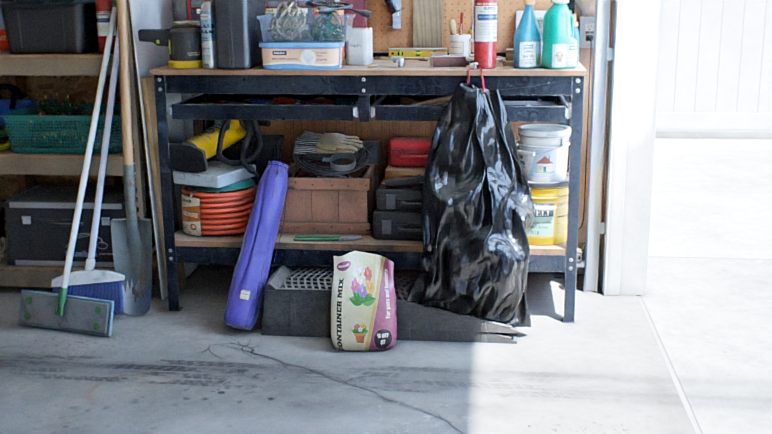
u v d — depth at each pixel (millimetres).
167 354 3226
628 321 3494
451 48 3673
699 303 3679
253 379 3017
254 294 3400
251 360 3168
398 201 3537
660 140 7342
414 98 3809
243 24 3336
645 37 3544
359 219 3638
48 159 3697
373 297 3191
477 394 2893
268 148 3856
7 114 3754
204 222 3608
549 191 3413
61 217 3799
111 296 3547
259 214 3480
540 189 3407
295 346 3286
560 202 3439
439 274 3241
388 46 3860
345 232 3643
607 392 2898
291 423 2716
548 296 3776
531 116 3322
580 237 4015
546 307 3650
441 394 2896
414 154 3825
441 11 3785
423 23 3800
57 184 4116
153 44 3735
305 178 3609
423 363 3130
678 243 4507
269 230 3464
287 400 2864
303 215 3656
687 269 4106
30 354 3237
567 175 3540
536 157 3423
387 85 3355
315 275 3503
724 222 4883
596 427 2674
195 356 3207
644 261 3744
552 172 3431
